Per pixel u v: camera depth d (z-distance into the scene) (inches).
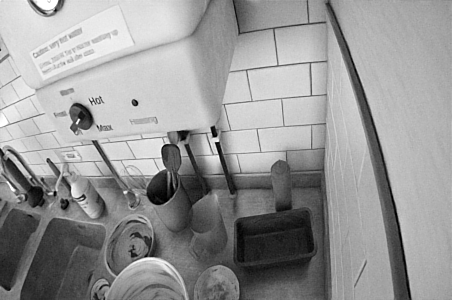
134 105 13.32
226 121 27.34
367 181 9.63
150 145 32.21
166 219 30.43
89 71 12.65
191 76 11.70
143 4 9.54
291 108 24.68
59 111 14.99
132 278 25.59
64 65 12.20
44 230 39.37
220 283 26.68
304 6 18.19
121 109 13.83
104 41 10.92
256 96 24.59
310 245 25.68
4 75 28.85
